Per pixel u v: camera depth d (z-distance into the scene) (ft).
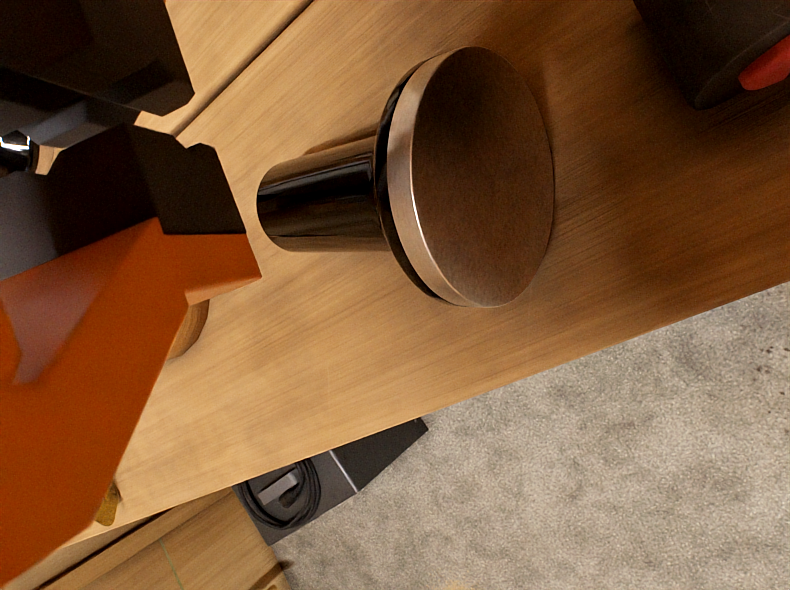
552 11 0.465
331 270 0.629
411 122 0.348
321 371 0.664
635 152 0.455
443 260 0.372
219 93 0.676
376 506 4.526
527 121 0.448
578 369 3.498
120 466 0.917
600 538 3.640
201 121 0.682
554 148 0.485
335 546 4.842
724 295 0.443
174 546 4.567
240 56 0.635
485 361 0.557
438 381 0.588
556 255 0.502
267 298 0.685
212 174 0.180
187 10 0.659
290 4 0.589
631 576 3.586
